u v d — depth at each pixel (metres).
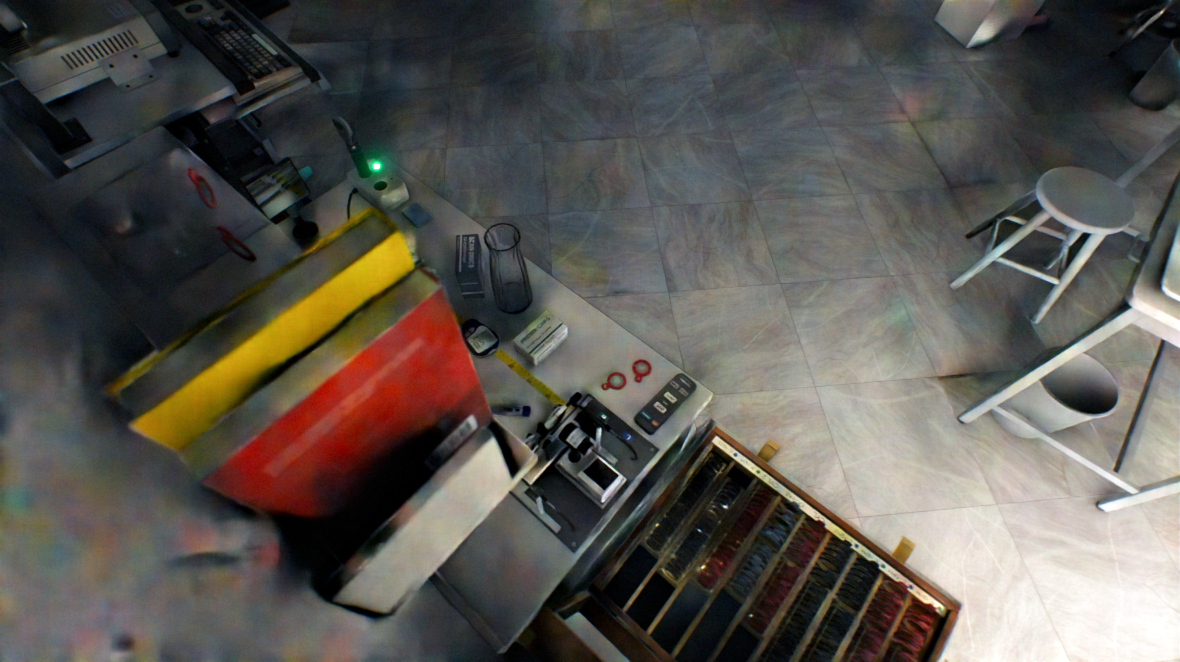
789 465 1.805
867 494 1.758
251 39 1.469
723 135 2.638
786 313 2.113
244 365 0.274
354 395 0.316
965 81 2.868
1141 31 2.869
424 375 0.364
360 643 0.321
